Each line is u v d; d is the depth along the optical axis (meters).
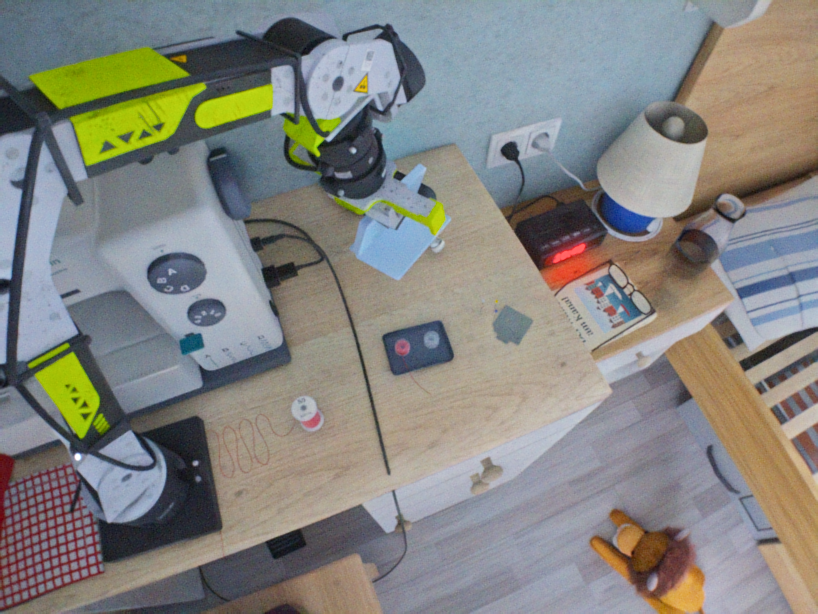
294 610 0.672
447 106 0.749
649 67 0.837
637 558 1.056
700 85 0.874
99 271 0.408
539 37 0.694
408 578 1.153
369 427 0.581
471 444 0.572
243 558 1.170
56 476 0.541
